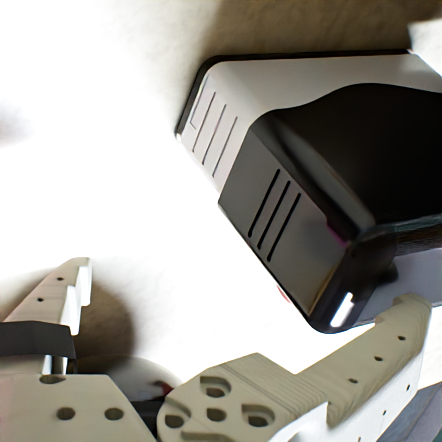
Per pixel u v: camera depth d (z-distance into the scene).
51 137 0.247
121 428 0.156
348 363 0.193
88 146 0.256
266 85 0.250
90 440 0.153
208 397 0.162
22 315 0.209
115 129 0.256
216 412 0.160
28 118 0.238
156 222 0.293
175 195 0.288
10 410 0.161
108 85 0.244
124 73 0.244
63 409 0.161
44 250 0.276
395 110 0.255
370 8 0.274
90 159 0.259
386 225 0.212
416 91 0.268
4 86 0.228
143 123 0.260
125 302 0.313
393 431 3.286
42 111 0.239
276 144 0.230
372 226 0.211
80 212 0.272
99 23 0.229
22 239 0.268
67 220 0.272
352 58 0.278
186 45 0.248
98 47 0.234
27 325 0.201
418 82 0.278
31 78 0.230
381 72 0.276
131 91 0.250
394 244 0.212
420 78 0.281
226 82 0.248
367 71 0.274
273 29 0.260
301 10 0.261
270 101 0.244
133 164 0.269
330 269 0.217
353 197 0.216
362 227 0.211
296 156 0.226
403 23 0.287
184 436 0.156
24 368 0.190
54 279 0.223
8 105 0.232
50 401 0.162
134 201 0.281
